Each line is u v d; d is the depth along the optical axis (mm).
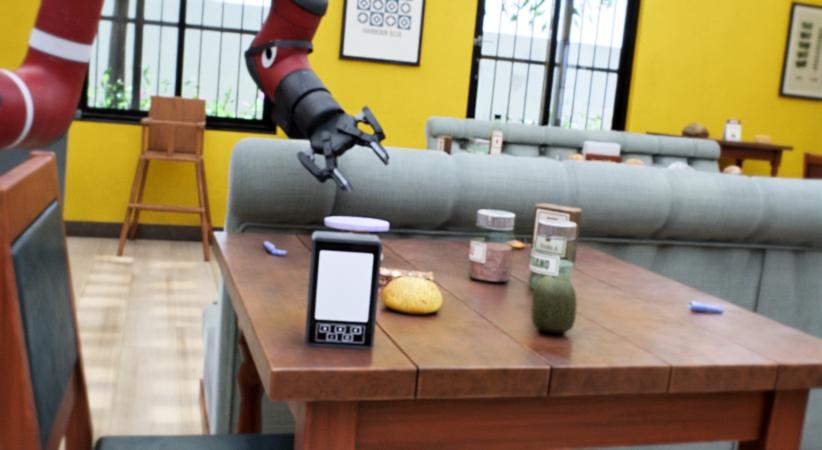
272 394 781
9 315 839
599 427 958
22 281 881
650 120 5969
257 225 1597
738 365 929
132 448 1250
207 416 2078
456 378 832
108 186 5064
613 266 1452
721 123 6130
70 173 4992
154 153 4801
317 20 1398
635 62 5891
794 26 6136
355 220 1321
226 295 1629
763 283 1945
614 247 1840
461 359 857
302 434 856
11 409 854
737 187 1827
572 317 973
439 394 830
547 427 938
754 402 1016
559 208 1427
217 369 1679
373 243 846
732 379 930
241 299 1016
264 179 1528
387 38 5346
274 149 1551
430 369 822
